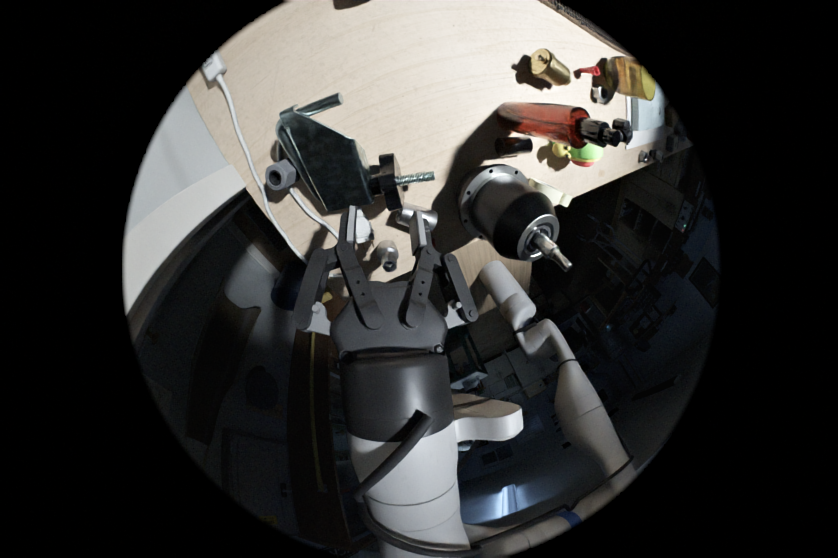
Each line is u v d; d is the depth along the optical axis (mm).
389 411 87
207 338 608
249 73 97
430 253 161
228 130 128
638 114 176
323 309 127
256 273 1157
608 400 2531
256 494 302
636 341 2298
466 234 314
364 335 123
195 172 103
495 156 239
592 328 3317
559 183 287
